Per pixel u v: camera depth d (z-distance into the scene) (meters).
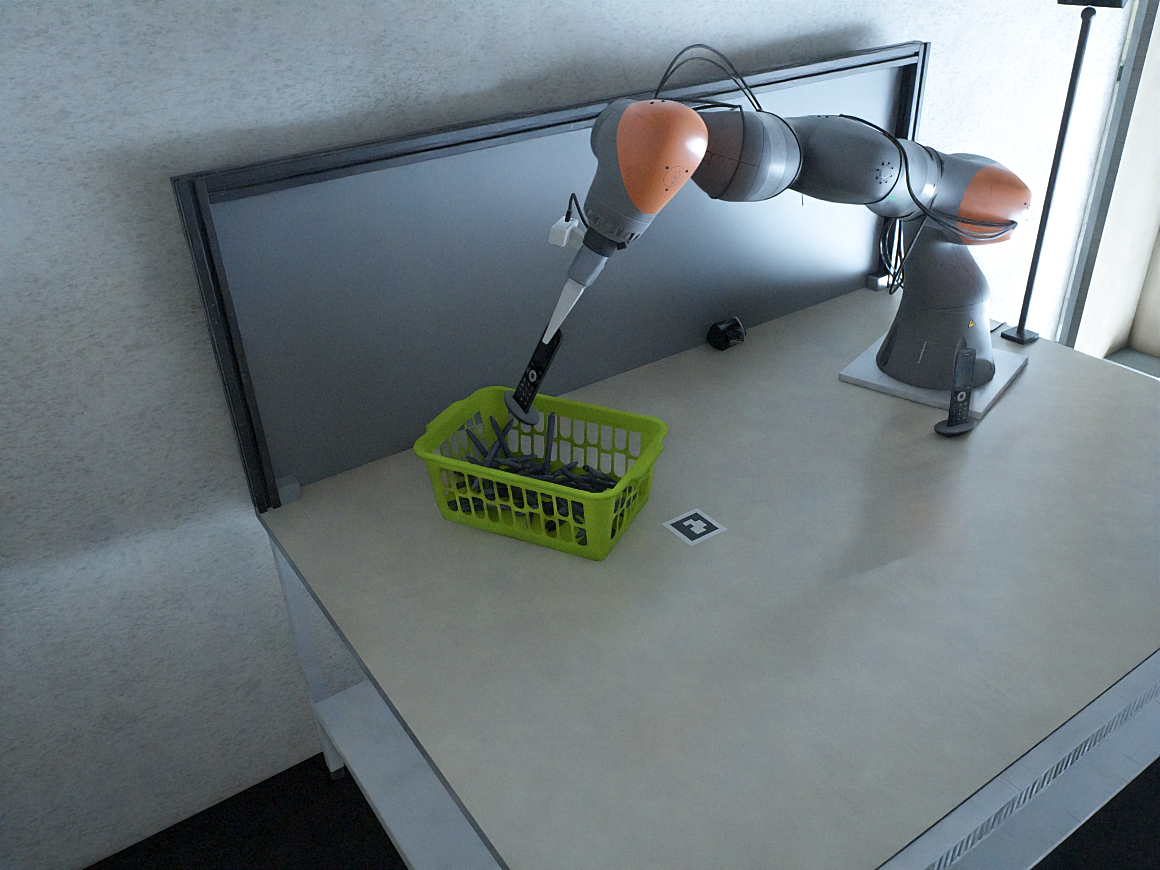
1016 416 1.888
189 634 1.814
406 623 1.437
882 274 2.451
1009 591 1.446
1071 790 1.695
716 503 1.673
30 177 1.358
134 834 1.930
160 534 1.697
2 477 1.504
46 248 1.407
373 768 1.800
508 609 1.456
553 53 1.749
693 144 1.323
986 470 1.728
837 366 2.101
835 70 2.057
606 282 1.979
